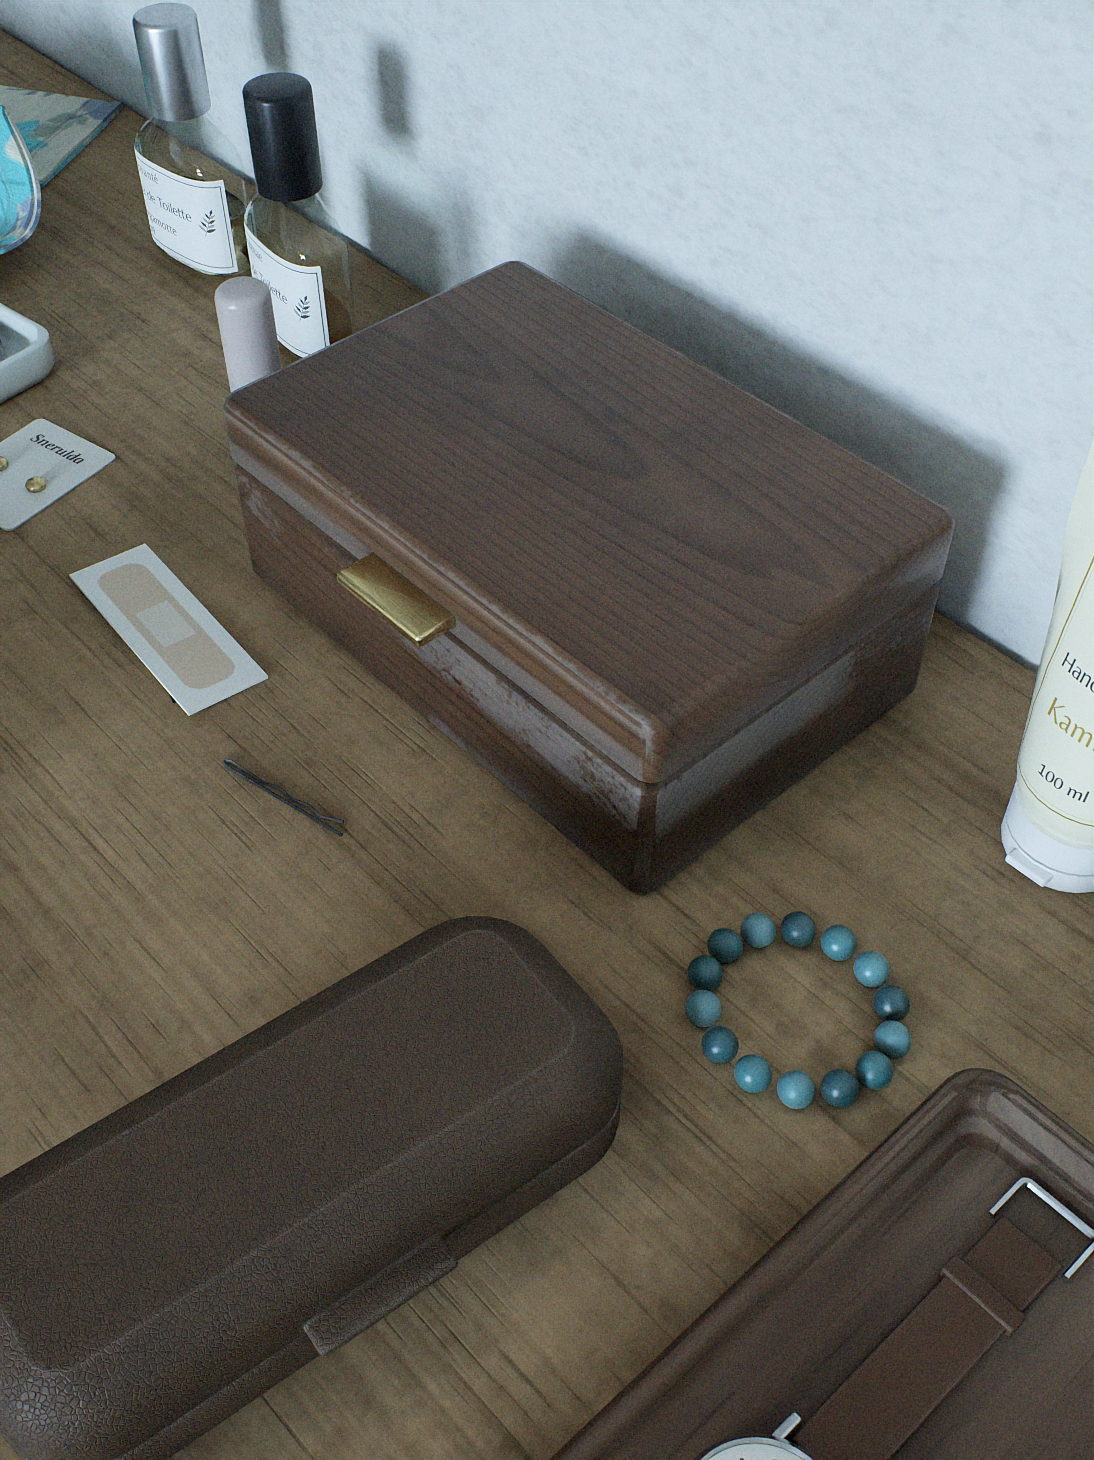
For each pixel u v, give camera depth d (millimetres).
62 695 510
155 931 445
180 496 581
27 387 625
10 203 691
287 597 535
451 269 662
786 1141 399
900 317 487
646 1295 371
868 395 515
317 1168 340
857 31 445
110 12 774
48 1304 319
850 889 454
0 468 588
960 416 489
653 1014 425
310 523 493
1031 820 443
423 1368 360
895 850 464
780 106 480
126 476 589
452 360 508
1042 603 503
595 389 496
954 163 443
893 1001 416
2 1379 311
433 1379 358
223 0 690
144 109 799
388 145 651
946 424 495
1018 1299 360
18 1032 422
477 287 539
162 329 658
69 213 726
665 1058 416
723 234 528
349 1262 334
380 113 643
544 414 487
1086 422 454
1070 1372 352
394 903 451
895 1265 370
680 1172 393
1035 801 434
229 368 560
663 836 433
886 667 477
